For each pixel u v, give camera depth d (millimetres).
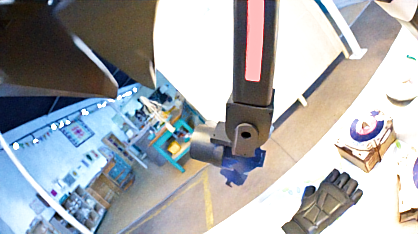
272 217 347
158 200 3030
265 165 1781
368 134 250
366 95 365
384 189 194
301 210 279
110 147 8213
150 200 3295
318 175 338
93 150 7239
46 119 5827
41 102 5003
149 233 2298
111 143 8231
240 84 221
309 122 1726
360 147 243
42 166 4434
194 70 1822
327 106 1660
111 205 5361
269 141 2045
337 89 1696
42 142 5015
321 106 1740
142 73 72
